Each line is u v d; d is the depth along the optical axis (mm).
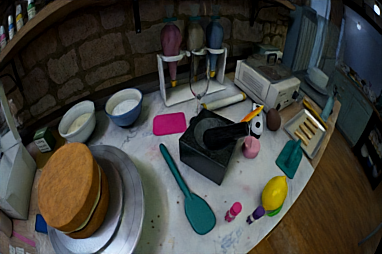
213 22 468
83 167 171
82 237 142
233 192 310
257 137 407
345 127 1296
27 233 133
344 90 1226
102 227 171
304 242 663
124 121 427
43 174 148
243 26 717
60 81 452
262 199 265
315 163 321
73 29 379
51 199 123
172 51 451
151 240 239
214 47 514
